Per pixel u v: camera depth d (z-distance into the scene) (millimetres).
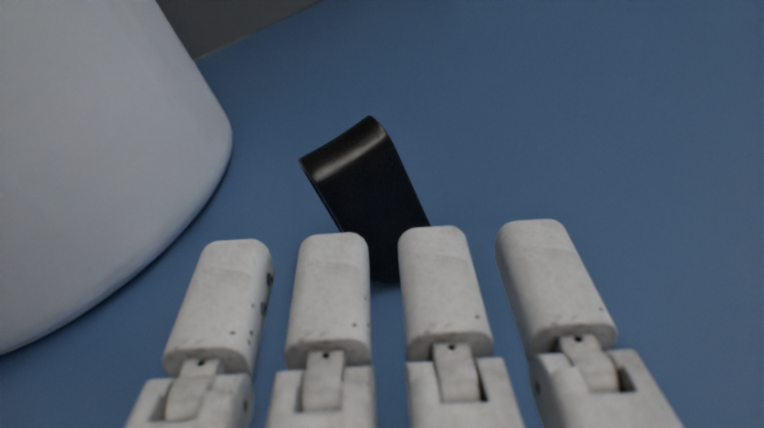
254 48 587
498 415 67
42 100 245
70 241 268
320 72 445
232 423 72
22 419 251
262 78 495
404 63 388
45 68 245
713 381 142
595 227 199
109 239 280
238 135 412
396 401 177
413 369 77
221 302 89
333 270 94
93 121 264
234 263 97
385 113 340
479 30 378
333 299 88
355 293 89
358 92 382
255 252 100
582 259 190
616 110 247
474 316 83
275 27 620
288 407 70
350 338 81
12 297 266
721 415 136
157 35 313
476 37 371
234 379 78
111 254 283
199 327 85
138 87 287
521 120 272
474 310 84
